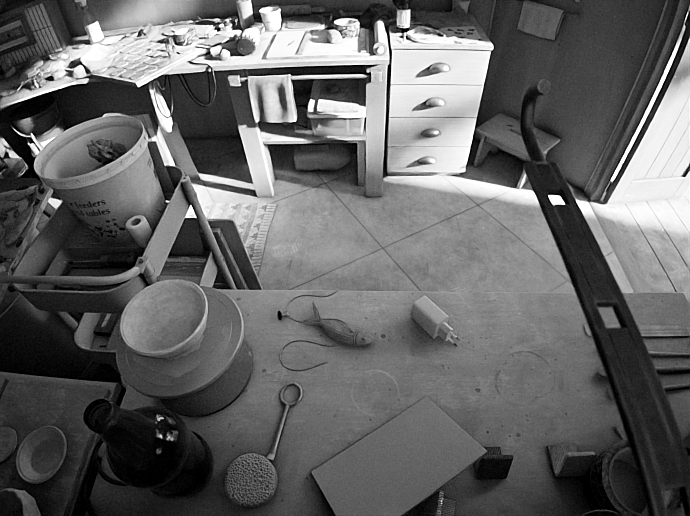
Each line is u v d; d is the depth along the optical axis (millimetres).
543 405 564
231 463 505
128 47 1722
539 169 201
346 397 587
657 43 1408
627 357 129
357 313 684
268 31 1794
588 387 578
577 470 482
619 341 134
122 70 1530
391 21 1769
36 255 907
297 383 604
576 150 1996
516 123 2119
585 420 545
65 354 1202
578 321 655
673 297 677
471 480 503
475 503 484
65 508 475
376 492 467
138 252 943
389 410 571
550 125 2029
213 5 1927
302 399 587
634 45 1506
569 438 530
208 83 2176
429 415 547
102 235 958
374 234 1927
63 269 942
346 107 1879
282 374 614
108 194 857
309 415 571
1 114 2019
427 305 634
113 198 872
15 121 1898
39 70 1669
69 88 2219
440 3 1890
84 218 906
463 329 655
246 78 1607
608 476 445
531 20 1721
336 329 650
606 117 1781
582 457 468
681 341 617
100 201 861
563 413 554
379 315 679
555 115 1976
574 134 1955
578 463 474
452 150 2023
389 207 2053
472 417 559
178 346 461
